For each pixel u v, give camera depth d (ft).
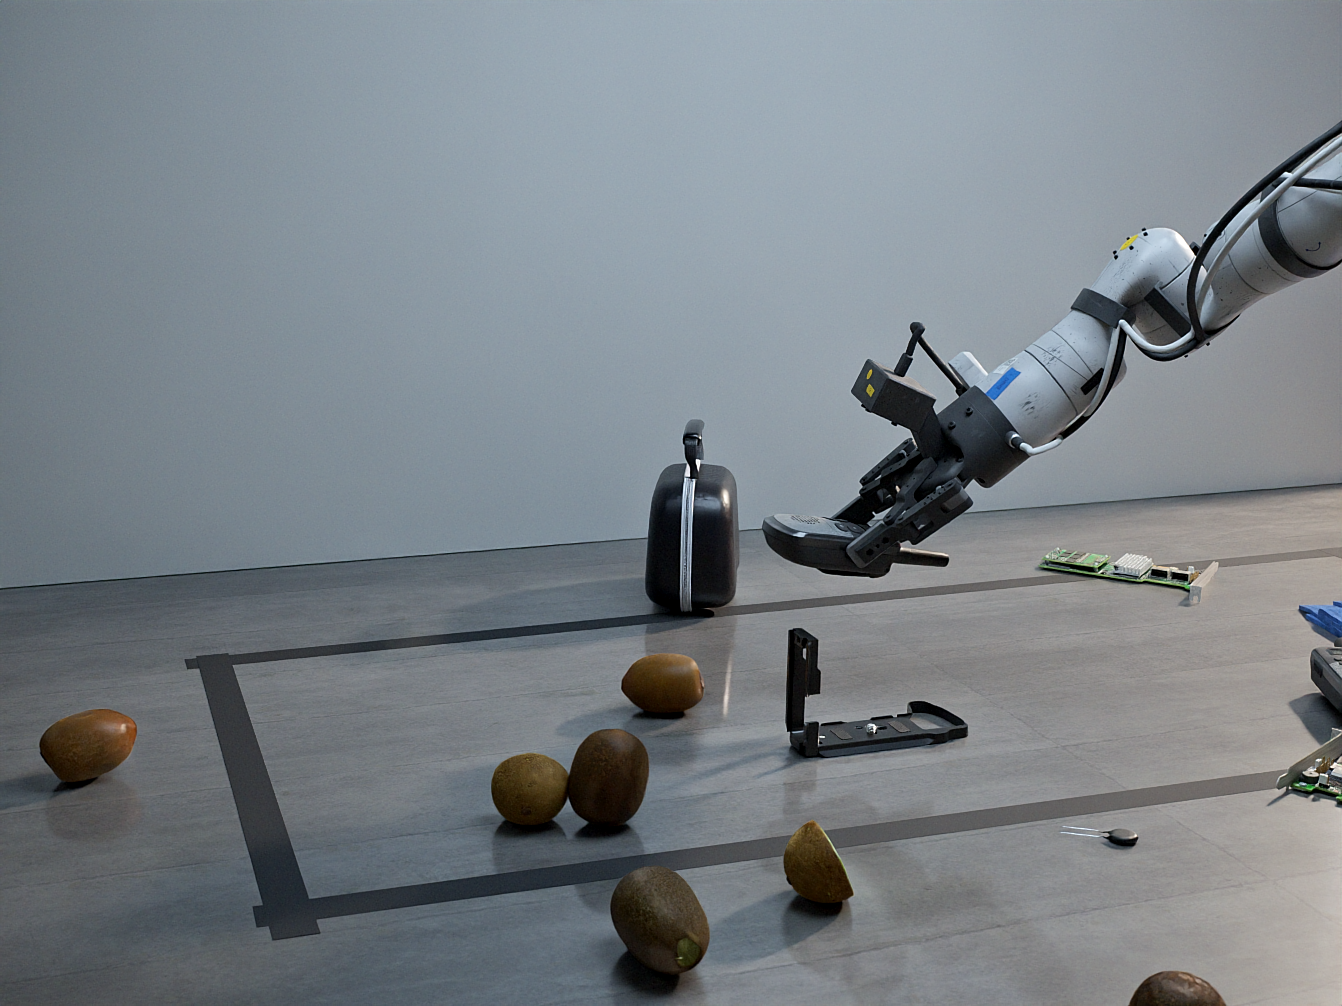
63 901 3.379
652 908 3.096
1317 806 3.928
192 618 5.217
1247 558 6.088
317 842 3.663
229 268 5.512
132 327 5.450
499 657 4.894
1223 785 4.040
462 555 5.981
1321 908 3.425
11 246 5.269
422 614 5.291
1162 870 3.586
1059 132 6.456
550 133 5.775
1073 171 6.517
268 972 3.116
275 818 3.779
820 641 5.081
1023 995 3.074
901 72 6.172
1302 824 3.827
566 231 5.875
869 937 3.280
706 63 5.908
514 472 6.016
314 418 5.723
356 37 5.481
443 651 4.940
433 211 5.699
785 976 3.129
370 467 5.830
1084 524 6.554
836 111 6.120
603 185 5.883
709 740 4.280
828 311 6.295
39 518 5.489
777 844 3.684
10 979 3.079
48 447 5.447
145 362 5.490
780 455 6.366
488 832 3.725
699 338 6.141
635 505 6.208
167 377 5.525
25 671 4.718
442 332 5.807
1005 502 6.763
